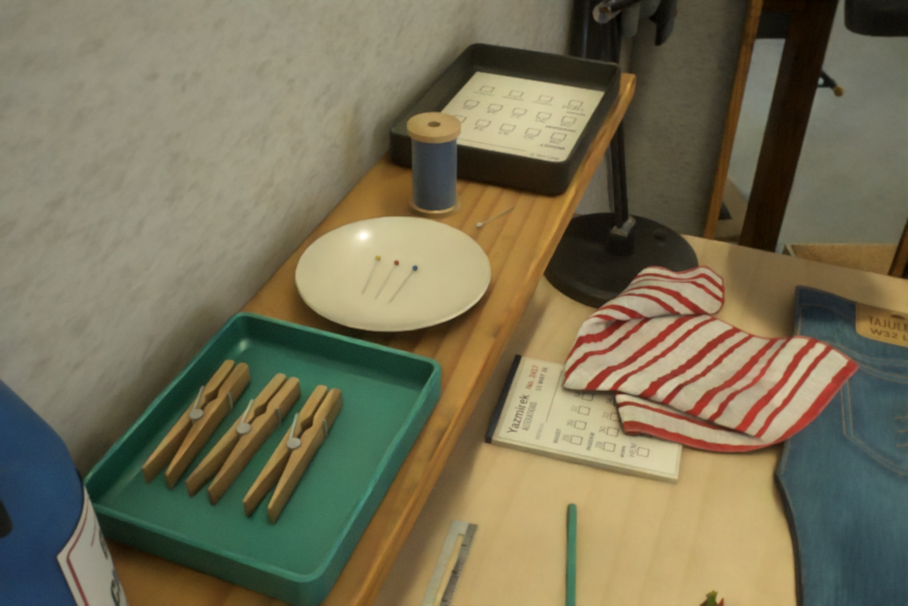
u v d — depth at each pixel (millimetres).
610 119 659
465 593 651
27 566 218
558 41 1030
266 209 481
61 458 231
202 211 423
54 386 351
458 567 667
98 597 248
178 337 427
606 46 839
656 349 846
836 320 867
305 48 481
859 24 690
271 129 467
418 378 423
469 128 635
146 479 372
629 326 871
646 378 790
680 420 781
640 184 1704
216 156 424
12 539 212
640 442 762
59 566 228
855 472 716
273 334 441
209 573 339
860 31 691
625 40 1478
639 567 670
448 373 437
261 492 365
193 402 399
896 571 653
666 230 1004
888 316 892
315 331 430
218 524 359
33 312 331
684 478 740
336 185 556
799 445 736
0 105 295
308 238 530
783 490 712
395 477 384
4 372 323
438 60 676
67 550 229
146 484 375
